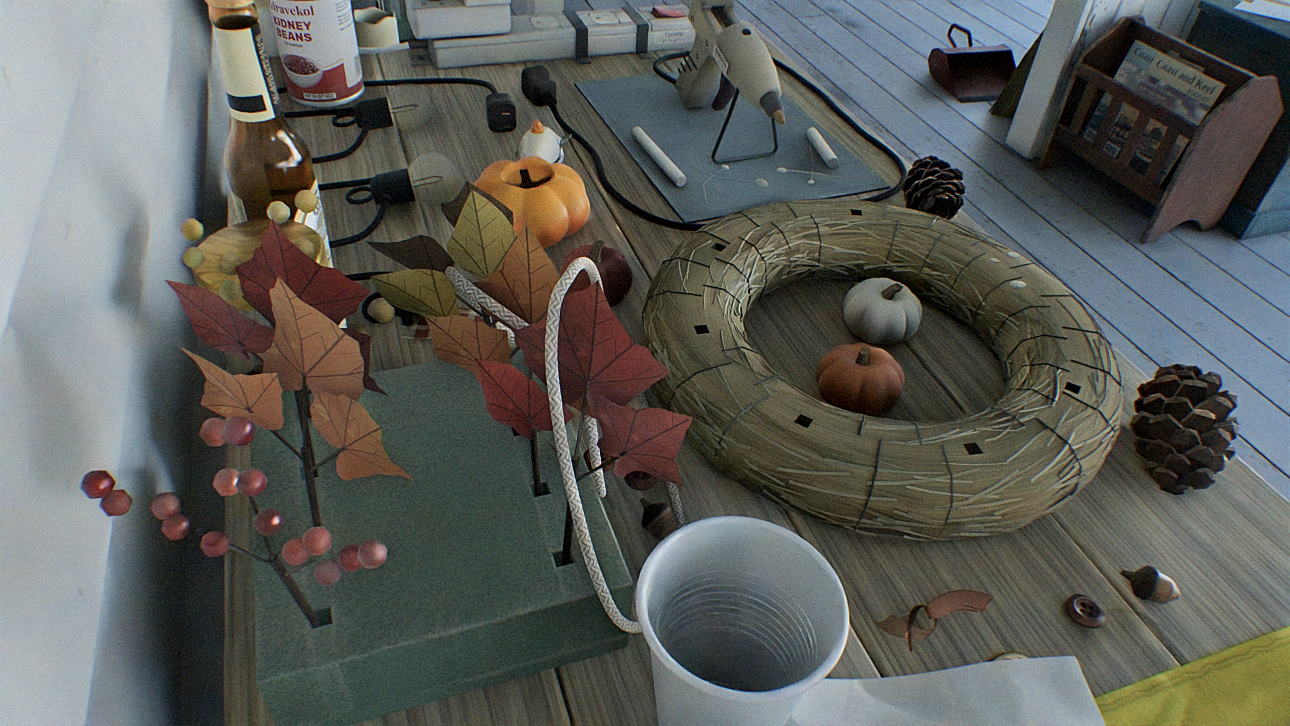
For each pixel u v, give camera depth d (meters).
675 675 0.309
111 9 0.620
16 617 0.298
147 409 0.507
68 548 0.343
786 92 0.949
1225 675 0.443
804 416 0.499
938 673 0.433
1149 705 0.428
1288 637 0.462
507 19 0.927
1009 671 0.430
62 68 0.448
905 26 3.290
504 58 0.955
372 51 0.948
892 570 0.482
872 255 0.655
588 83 0.930
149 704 0.403
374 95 0.888
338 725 0.395
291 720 0.380
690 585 0.376
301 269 0.379
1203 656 0.452
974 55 2.968
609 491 0.514
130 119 0.587
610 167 0.803
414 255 0.429
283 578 0.342
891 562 0.486
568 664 0.429
